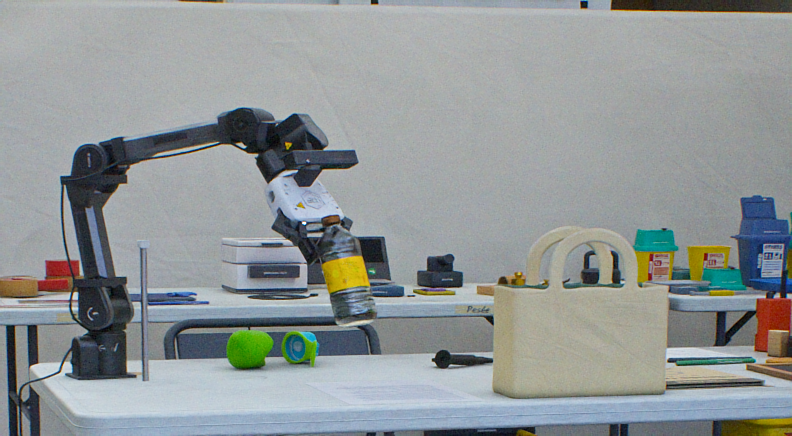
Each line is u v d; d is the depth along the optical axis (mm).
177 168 5627
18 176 5549
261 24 5622
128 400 2895
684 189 6036
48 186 5571
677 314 6104
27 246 5583
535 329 2904
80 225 3170
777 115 6071
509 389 2924
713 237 6090
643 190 6001
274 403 2859
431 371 3304
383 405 2836
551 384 2925
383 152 5774
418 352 5910
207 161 5651
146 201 5619
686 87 5982
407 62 5745
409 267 5856
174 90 5589
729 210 6088
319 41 5669
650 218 6023
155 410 2777
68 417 2830
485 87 5817
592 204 5964
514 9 5792
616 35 5889
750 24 5977
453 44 5768
